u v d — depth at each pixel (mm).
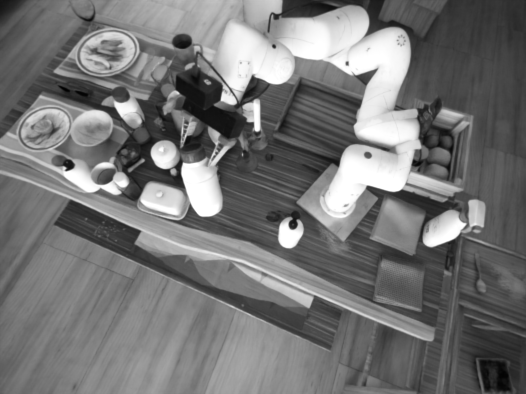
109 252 1707
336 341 1566
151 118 1151
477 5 2507
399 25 2404
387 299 923
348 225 996
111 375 1488
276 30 647
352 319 1606
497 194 1889
